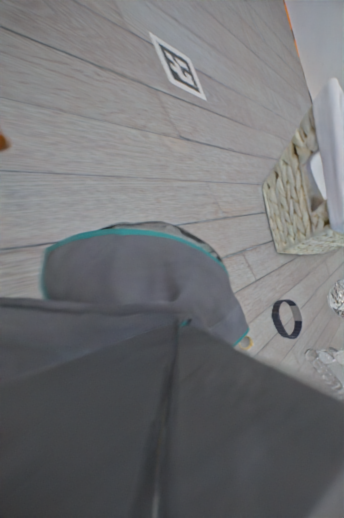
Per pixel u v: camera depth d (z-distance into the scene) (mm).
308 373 297
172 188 159
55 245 90
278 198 230
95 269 81
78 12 123
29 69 104
